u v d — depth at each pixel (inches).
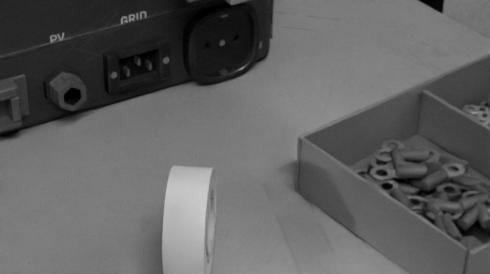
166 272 22.92
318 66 30.03
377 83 29.31
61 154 27.44
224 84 29.53
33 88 27.62
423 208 24.27
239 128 28.01
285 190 26.08
